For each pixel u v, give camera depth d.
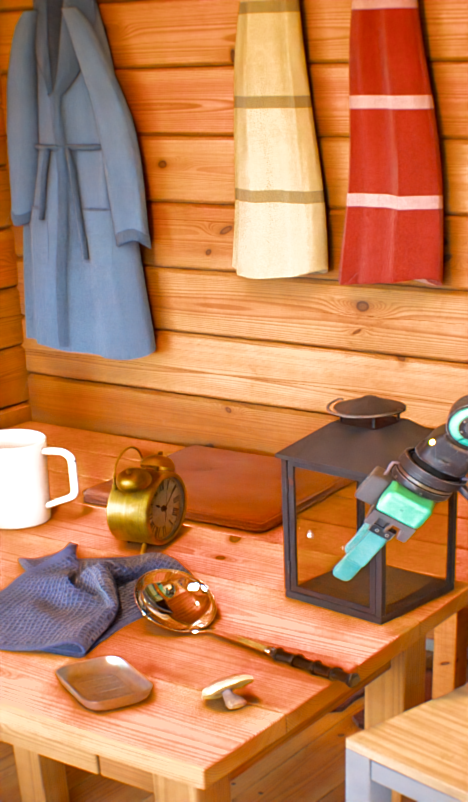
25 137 2.721
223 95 2.544
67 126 2.658
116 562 1.716
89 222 2.699
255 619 1.535
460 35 2.235
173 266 2.757
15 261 2.993
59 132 2.654
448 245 2.387
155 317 2.822
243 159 2.470
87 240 2.721
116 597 1.550
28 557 1.748
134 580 1.651
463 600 1.603
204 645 1.469
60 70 2.609
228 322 2.720
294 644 1.465
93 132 2.645
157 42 2.587
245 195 2.487
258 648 1.436
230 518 2.341
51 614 1.534
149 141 2.679
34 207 2.763
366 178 2.342
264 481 2.529
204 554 1.743
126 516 1.719
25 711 1.323
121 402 2.956
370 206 2.354
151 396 2.901
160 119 2.645
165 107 2.629
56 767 2.112
